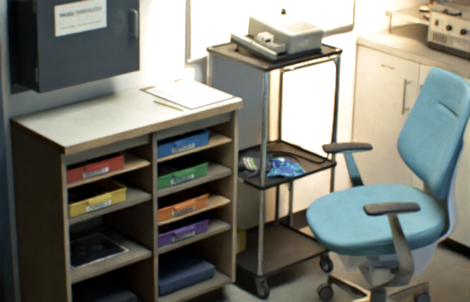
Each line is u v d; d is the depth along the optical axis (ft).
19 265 14.567
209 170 15.052
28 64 13.539
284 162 15.953
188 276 15.293
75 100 14.482
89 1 13.584
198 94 14.811
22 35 13.501
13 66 13.697
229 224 15.371
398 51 17.057
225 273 15.707
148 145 14.083
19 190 14.103
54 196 13.459
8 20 13.466
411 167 14.667
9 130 13.940
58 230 13.570
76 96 14.475
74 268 14.049
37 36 13.242
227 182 15.222
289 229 17.225
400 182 17.641
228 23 15.782
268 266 16.072
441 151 14.213
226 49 15.547
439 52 16.940
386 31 17.971
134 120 13.887
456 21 16.529
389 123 17.545
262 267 15.732
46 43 13.348
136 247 14.656
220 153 15.199
